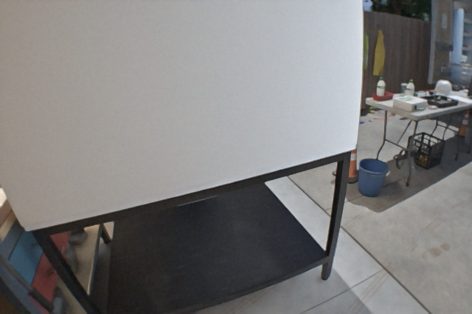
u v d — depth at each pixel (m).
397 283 1.245
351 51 0.803
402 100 1.789
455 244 1.379
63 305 0.954
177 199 0.824
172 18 0.590
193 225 1.605
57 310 0.899
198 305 1.083
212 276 1.224
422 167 2.347
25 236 0.745
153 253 1.393
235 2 0.623
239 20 0.648
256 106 0.771
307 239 1.395
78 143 0.630
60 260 0.768
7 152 0.556
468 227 1.480
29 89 0.525
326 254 1.273
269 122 0.808
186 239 1.489
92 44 0.546
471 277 1.110
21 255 0.684
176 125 0.711
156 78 0.640
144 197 0.764
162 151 0.727
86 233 1.587
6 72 0.481
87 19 0.516
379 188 1.989
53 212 0.673
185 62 0.649
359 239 1.627
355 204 1.983
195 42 0.636
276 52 0.721
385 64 4.117
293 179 2.444
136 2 0.542
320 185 2.300
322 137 0.906
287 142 0.862
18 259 0.658
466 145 2.680
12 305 0.628
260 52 0.705
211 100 0.716
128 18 0.553
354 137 0.964
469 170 2.168
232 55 0.683
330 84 0.828
